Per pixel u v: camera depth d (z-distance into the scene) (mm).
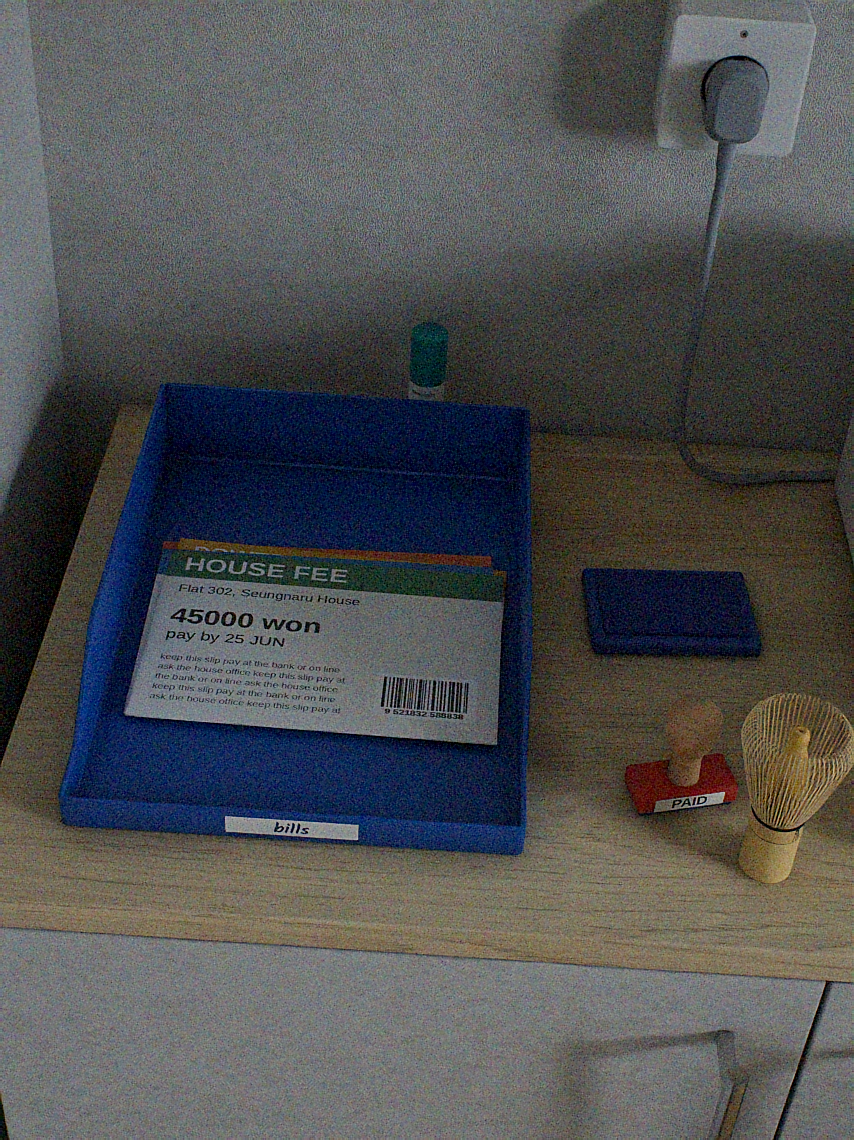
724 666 1002
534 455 1161
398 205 1081
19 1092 945
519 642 987
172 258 1111
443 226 1089
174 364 1165
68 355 1163
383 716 939
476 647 989
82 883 845
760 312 1122
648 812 900
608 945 839
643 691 981
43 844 863
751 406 1170
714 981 858
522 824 865
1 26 952
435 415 1100
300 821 863
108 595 947
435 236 1094
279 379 1170
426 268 1110
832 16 992
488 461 1122
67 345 1158
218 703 939
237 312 1136
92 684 918
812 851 891
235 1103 944
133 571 1023
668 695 979
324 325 1140
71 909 836
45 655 974
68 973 873
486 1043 899
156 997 883
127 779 897
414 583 1032
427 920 840
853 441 1090
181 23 1009
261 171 1069
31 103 1030
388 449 1119
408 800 898
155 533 1063
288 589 1020
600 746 943
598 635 1001
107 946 857
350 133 1050
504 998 873
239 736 927
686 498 1133
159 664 961
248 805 888
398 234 1094
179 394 1097
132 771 902
